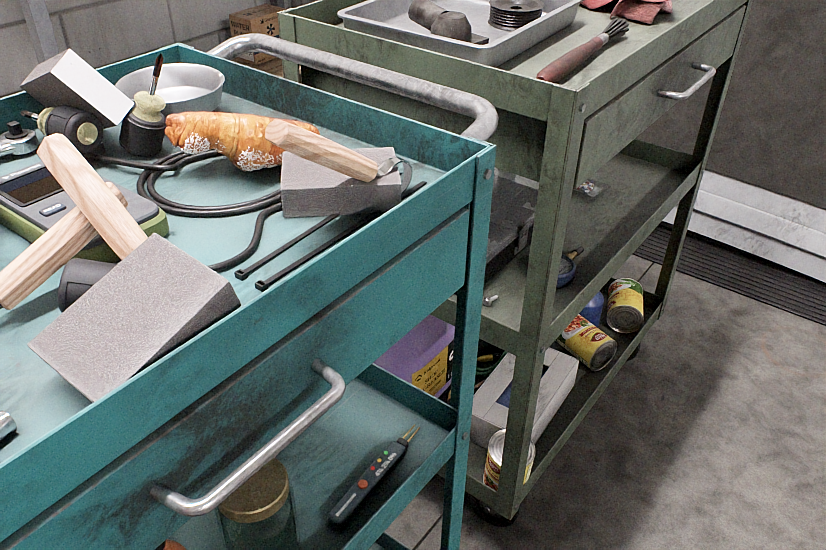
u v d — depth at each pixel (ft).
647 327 5.008
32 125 2.382
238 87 2.619
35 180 1.942
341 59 2.564
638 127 3.087
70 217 1.615
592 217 4.161
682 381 5.263
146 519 1.408
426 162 2.223
